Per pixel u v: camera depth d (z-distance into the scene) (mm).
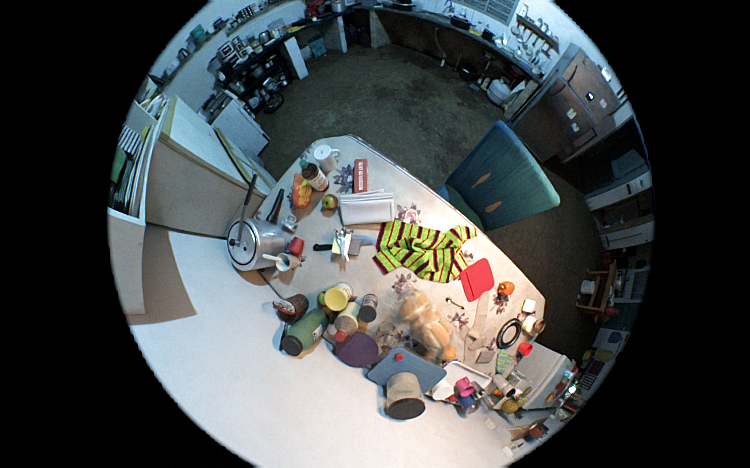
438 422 372
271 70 1494
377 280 727
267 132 1806
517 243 1531
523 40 747
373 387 516
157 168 158
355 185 746
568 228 1546
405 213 779
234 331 321
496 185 768
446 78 1976
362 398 416
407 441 227
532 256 1498
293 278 726
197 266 359
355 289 720
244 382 192
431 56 2091
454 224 766
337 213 781
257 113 1897
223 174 469
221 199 518
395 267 725
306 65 2096
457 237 714
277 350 404
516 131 1673
